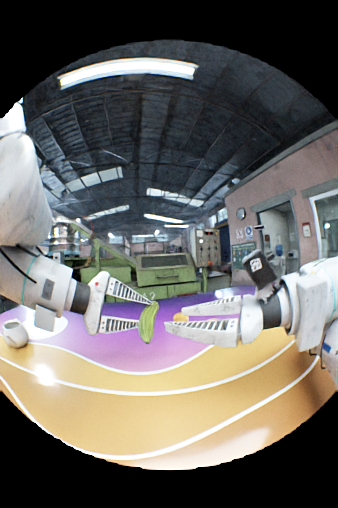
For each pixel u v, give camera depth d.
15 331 0.164
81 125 2.237
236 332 0.130
